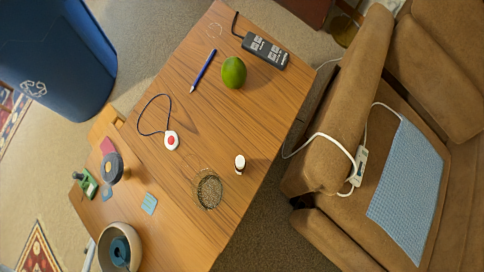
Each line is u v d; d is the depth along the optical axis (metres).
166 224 0.500
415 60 0.585
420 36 0.535
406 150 0.631
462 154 0.602
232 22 0.602
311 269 0.959
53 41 0.711
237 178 0.490
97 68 1.049
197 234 0.494
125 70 1.274
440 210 0.575
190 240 0.490
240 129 0.521
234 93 0.547
